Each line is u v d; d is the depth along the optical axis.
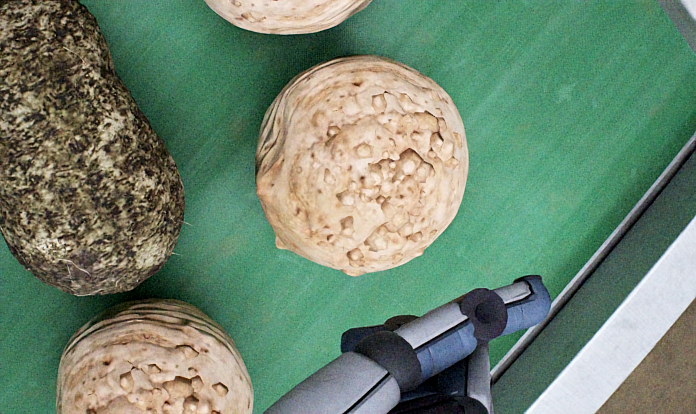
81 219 0.381
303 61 0.488
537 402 0.572
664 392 1.905
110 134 0.385
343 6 0.381
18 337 0.485
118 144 0.388
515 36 0.528
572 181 0.580
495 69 0.531
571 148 0.570
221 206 0.501
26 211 0.379
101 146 0.382
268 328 0.539
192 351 0.422
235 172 0.497
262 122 0.450
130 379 0.402
